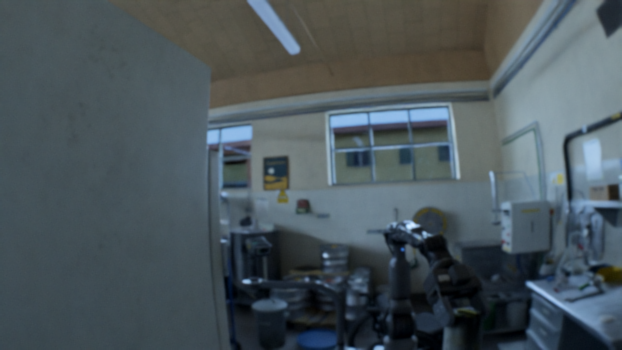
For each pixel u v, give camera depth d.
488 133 3.849
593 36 1.406
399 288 0.841
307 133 4.541
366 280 3.268
